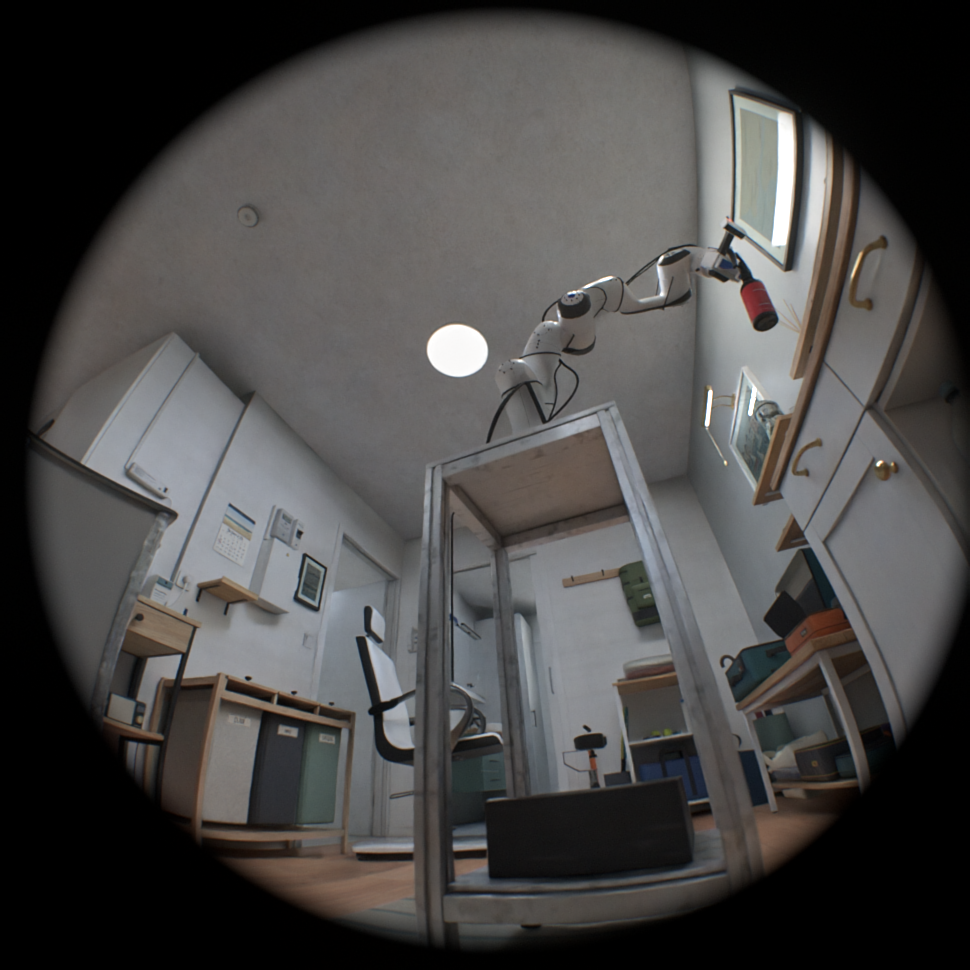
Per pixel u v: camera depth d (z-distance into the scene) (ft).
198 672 5.699
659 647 9.573
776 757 6.421
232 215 5.860
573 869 1.517
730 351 6.875
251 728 5.151
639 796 1.599
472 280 7.174
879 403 2.078
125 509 2.827
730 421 7.737
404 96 4.942
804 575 5.998
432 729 1.890
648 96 5.083
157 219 5.645
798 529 4.930
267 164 5.378
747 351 6.237
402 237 6.489
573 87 4.992
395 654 11.352
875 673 2.463
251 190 5.624
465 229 6.482
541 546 12.083
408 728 7.530
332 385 8.675
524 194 6.123
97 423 5.412
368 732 10.008
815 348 2.417
